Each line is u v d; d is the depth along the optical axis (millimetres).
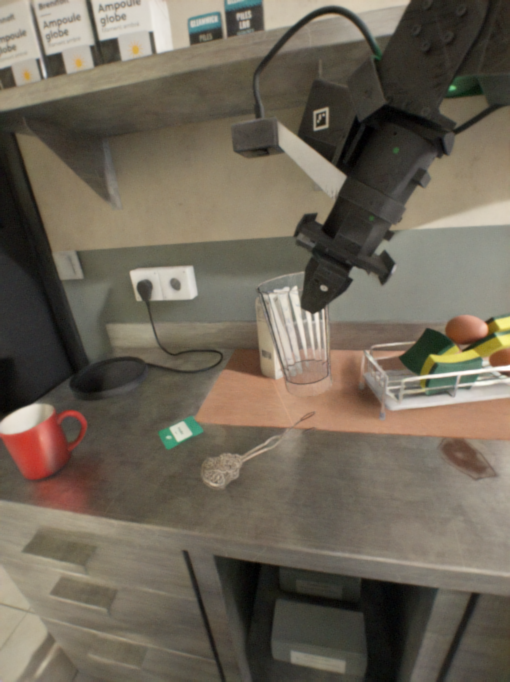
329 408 584
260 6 464
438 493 401
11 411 847
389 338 773
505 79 184
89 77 450
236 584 736
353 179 257
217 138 681
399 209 257
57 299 923
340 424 539
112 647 641
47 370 964
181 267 796
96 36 506
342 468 454
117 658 623
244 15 472
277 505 406
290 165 675
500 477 414
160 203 764
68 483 466
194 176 723
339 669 705
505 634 391
